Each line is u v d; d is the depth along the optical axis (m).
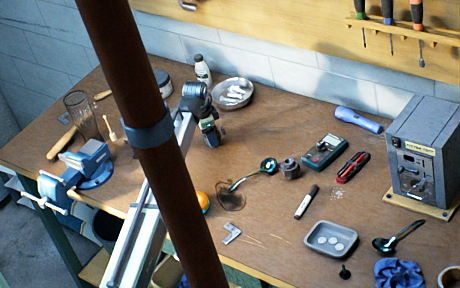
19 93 4.155
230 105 2.767
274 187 2.477
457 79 2.294
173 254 2.576
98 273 3.329
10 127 4.390
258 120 2.732
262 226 2.367
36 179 2.806
